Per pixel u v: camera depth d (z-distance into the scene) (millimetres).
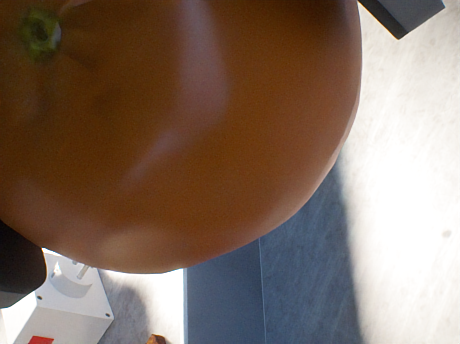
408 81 476
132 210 92
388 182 465
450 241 419
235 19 85
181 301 477
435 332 410
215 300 493
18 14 91
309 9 90
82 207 93
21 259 117
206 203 92
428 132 452
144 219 93
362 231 471
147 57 84
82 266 674
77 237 99
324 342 470
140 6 83
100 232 96
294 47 88
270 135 89
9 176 95
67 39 88
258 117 87
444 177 434
